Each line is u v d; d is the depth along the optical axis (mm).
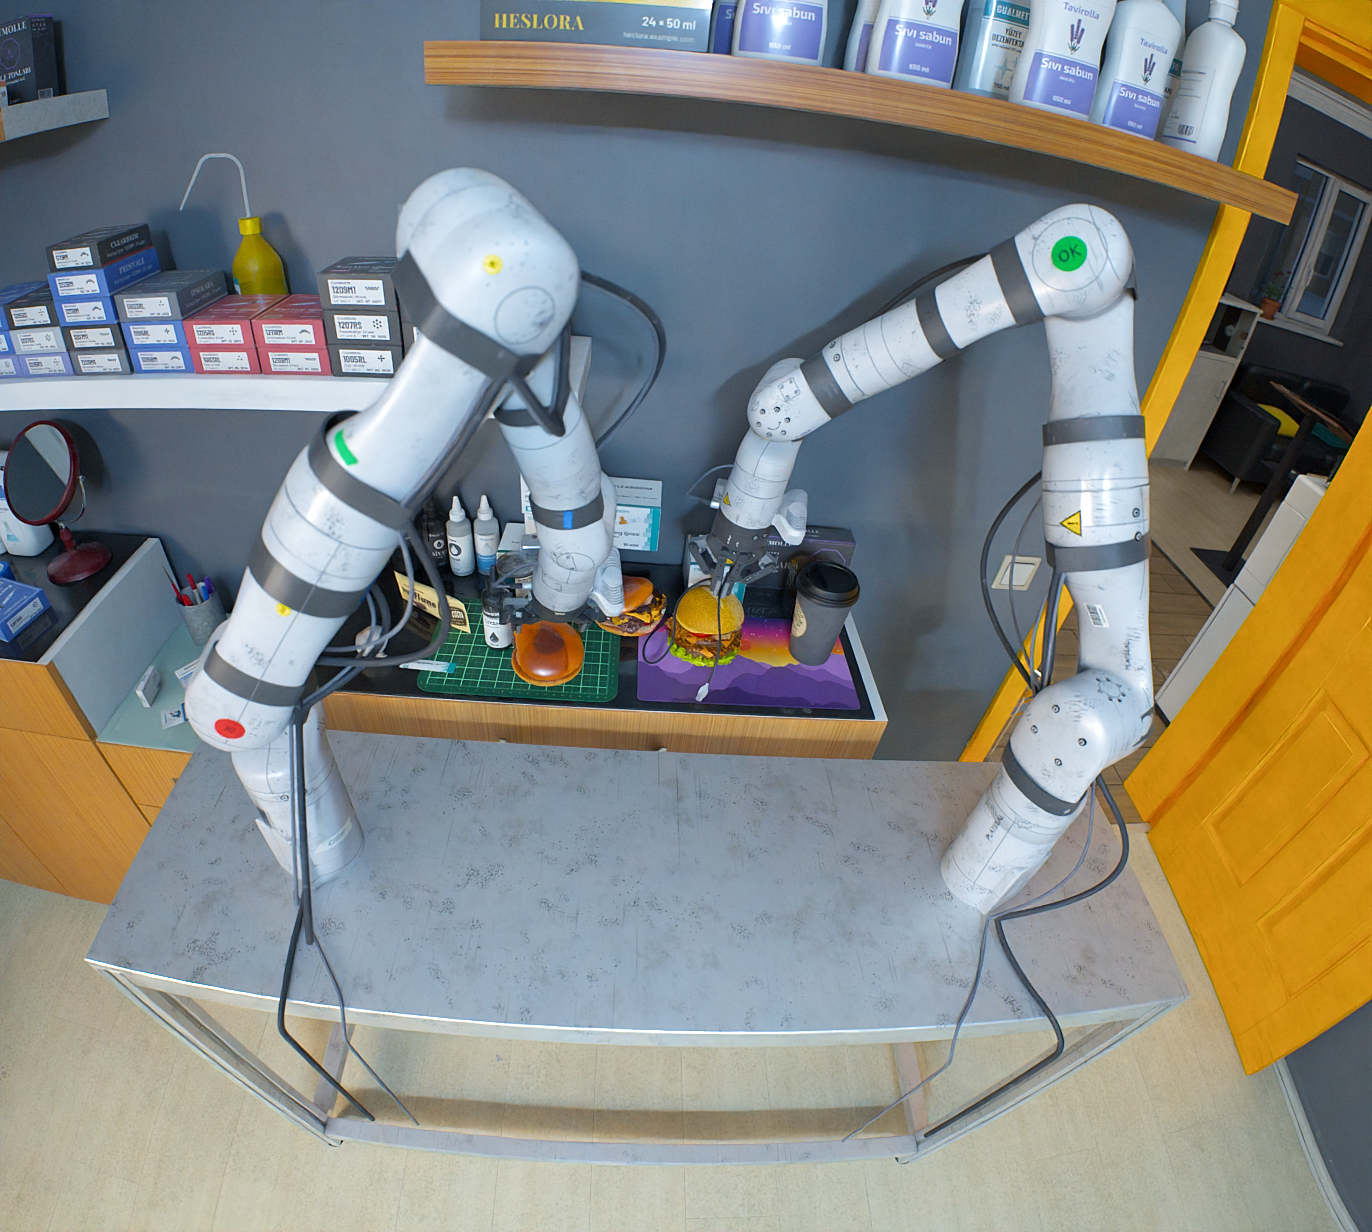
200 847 732
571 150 873
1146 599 568
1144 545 546
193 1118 1181
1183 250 927
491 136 859
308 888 524
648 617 1093
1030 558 1291
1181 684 2286
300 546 444
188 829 748
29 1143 1015
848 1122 1326
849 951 708
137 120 804
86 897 1455
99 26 707
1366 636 1256
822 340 1041
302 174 877
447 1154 1222
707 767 898
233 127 828
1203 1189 1127
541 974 667
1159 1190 1148
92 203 869
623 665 1056
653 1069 1402
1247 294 3987
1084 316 539
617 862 778
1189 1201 1112
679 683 1031
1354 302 3927
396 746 881
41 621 1011
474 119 845
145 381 825
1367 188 3452
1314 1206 1032
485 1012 631
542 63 627
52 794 1169
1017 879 699
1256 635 1629
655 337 535
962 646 1447
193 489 1194
